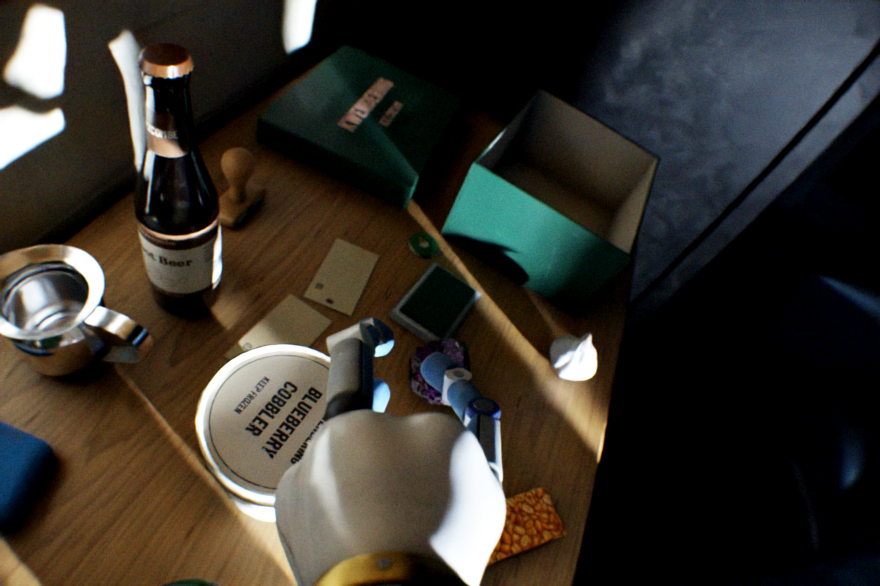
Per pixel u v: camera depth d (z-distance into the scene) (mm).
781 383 1334
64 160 413
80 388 374
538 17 732
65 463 340
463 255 591
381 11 891
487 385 494
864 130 2585
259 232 517
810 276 1232
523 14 737
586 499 455
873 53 587
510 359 522
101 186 476
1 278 325
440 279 540
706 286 2296
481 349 518
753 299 2368
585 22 711
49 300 384
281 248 514
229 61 564
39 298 375
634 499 1520
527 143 725
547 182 728
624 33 701
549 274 564
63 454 343
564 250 534
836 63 609
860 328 1292
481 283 573
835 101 645
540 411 496
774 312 1334
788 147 724
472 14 765
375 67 709
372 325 264
